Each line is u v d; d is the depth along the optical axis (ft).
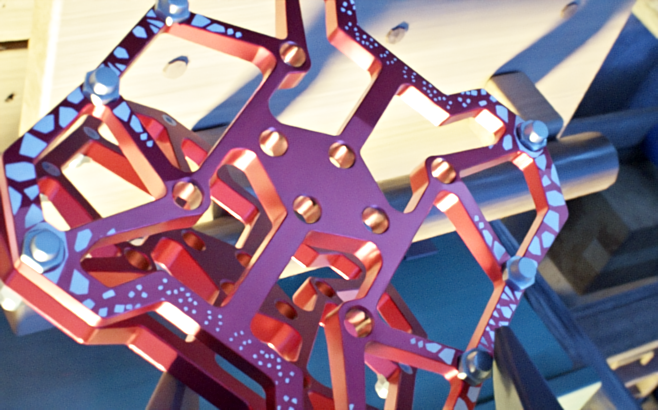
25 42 1.373
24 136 0.602
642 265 7.355
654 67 7.967
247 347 0.606
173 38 1.151
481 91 0.769
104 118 0.639
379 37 1.326
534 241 0.733
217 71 1.226
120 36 1.110
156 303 0.596
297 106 1.349
